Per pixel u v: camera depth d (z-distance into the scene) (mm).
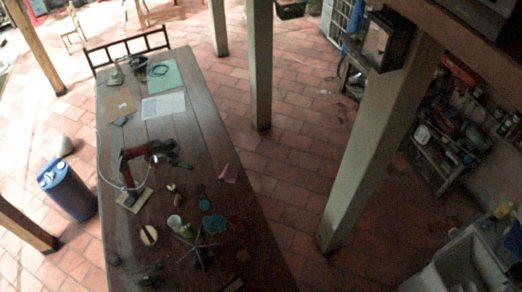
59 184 2305
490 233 1891
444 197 2887
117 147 2363
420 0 710
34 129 3626
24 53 5022
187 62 3086
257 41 2568
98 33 5230
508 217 1959
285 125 3559
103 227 1910
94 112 3789
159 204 2030
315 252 2586
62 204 2470
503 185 2436
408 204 2854
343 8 4535
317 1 5211
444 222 2703
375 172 1566
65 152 3214
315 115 3659
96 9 6008
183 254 1804
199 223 1940
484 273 1861
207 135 2426
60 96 4051
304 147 3344
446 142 2550
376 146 1338
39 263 2462
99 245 2617
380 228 2706
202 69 4301
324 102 3806
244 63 4364
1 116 3844
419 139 2945
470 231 1983
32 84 4308
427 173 3024
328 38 4713
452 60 2337
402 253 2535
